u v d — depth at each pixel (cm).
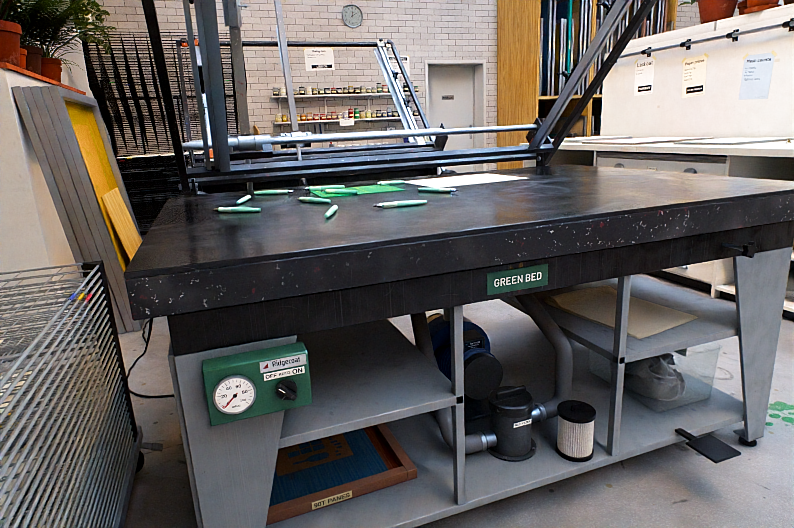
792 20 327.8
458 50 795.4
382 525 128.0
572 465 146.7
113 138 605.3
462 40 794.0
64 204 275.6
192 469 105.9
